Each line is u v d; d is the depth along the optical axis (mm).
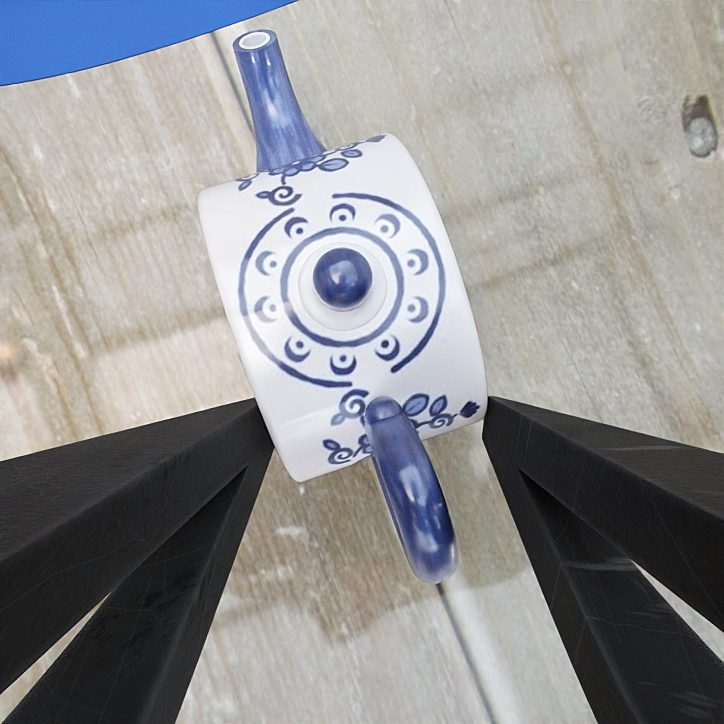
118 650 63
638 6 125
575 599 68
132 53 121
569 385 118
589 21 124
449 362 87
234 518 81
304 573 113
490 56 123
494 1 124
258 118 105
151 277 117
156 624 66
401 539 94
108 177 119
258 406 85
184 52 121
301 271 83
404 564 114
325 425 87
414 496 73
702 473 54
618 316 119
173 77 121
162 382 115
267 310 83
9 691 110
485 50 123
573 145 122
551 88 123
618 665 62
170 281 117
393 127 121
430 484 74
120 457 58
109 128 119
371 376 85
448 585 114
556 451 71
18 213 117
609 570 71
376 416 84
